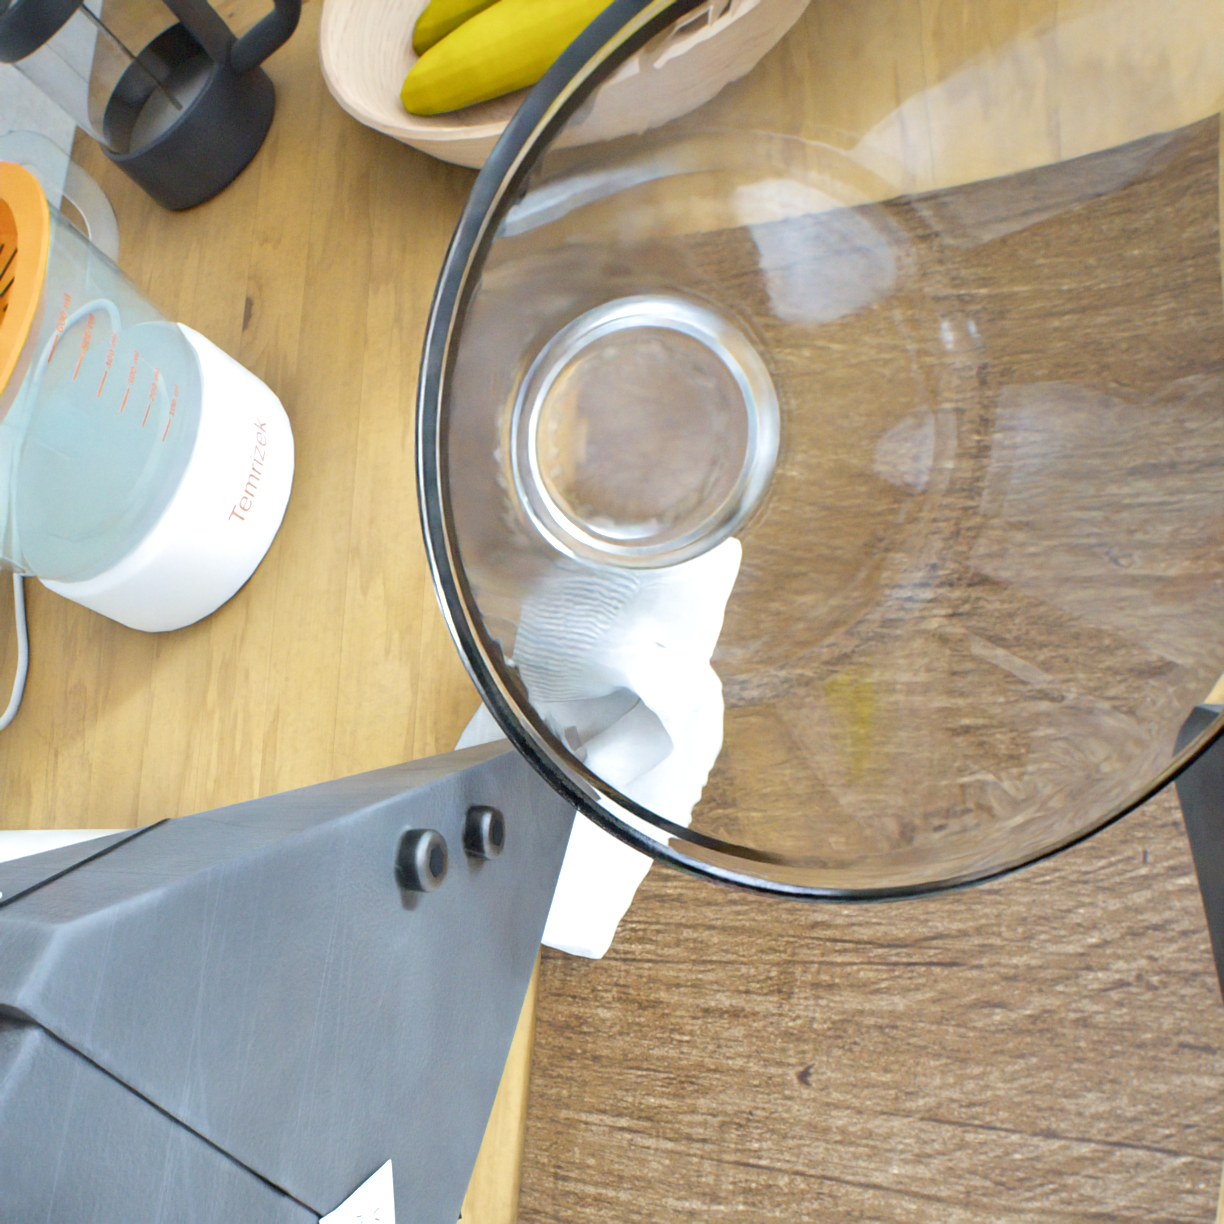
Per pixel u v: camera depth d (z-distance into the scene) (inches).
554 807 4.37
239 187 17.17
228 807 3.17
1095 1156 8.10
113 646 18.04
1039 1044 8.57
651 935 11.30
